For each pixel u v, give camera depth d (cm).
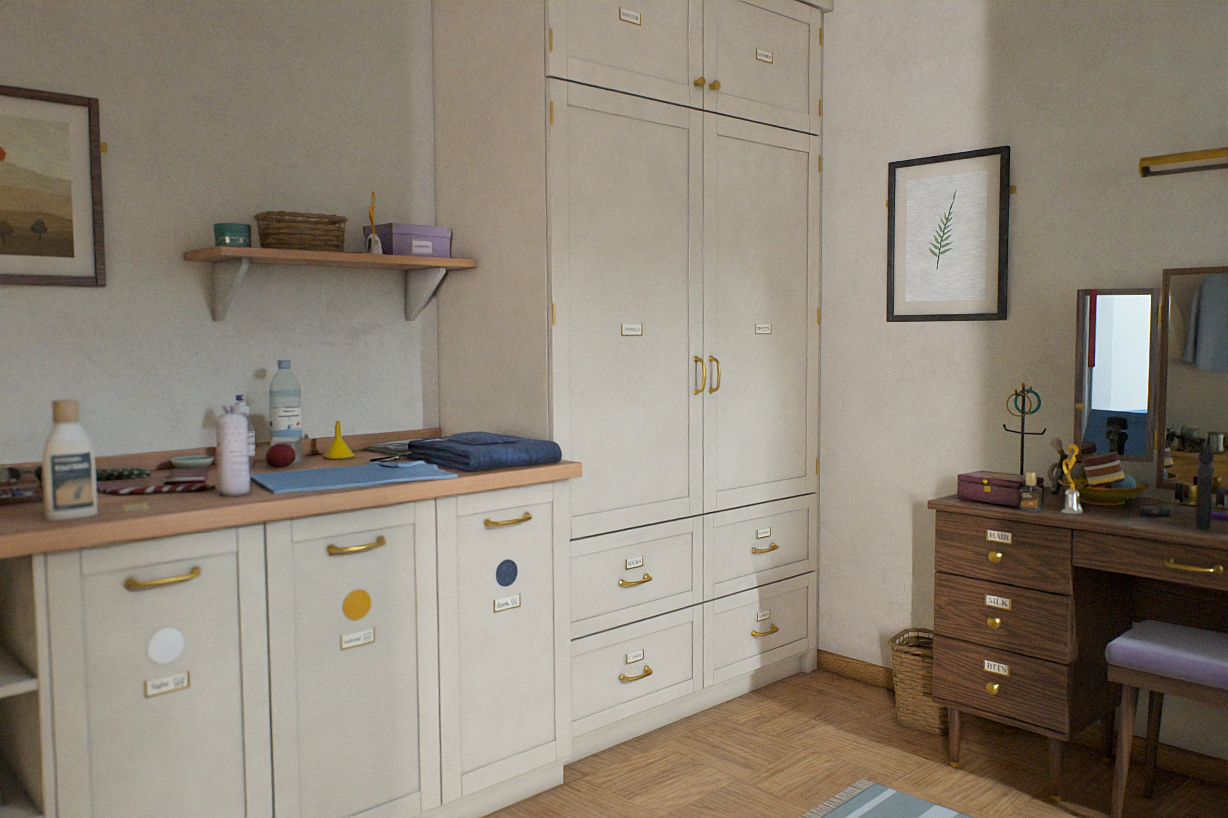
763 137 318.1
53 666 176.5
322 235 268.7
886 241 329.3
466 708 239.4
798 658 352.7
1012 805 253.7
